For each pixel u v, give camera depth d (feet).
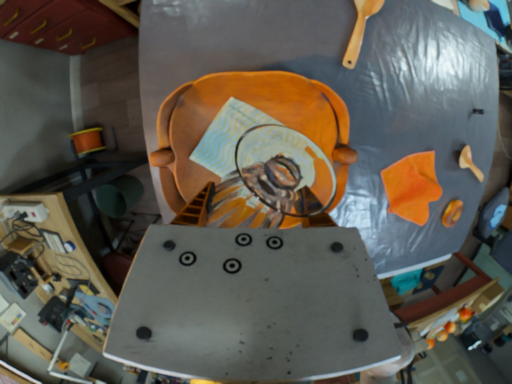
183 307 0.211
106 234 3.982
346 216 1.478
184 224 0.424
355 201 1.431
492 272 4.153
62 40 1.895
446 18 0.830
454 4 0.848
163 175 1.120
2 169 1.570
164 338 0.174
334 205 1.119
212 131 1.143
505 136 3.671
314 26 0.979
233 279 0.249
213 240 0.303
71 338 2.124
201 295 0.227
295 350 0.170
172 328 0.186
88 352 2.344
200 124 1.122
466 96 1.096
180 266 0.261
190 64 1.063
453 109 1.151
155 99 1.133
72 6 1.213
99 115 3.464
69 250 1.512
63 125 2.906
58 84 2.543
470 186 1.427
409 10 0.861
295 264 0.269
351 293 0.226
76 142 2.904
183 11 0.916
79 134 2.870
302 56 1.060
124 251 4.790
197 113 1.081
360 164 1.324
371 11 0.885
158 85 1.100
